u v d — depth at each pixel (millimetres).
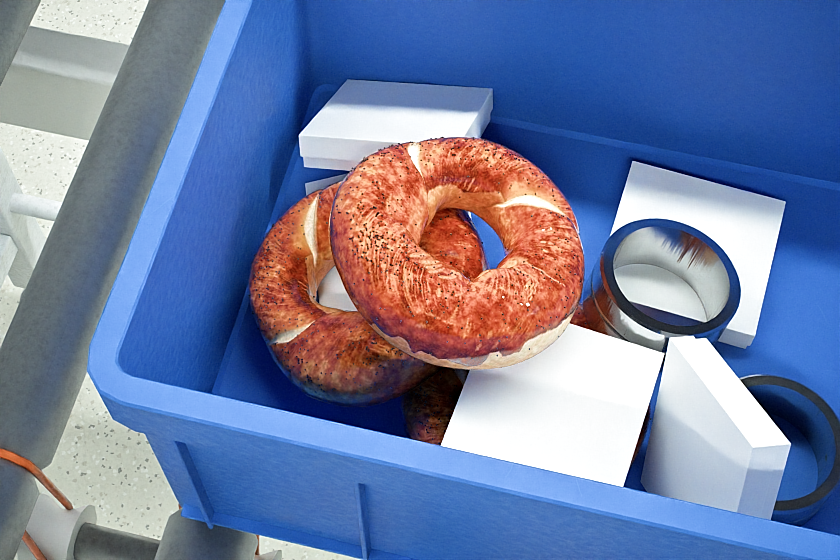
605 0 695
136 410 547
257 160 717
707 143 781
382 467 536
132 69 837
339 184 721
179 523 701
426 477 534
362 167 666
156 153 821
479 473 530
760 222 753
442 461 532
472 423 658
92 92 1024
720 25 691
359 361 666
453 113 751
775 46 695
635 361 672
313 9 756
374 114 754
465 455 534
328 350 672
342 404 681
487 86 784
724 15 684
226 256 695
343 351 669
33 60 1019
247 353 737
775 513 658
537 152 799
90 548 838
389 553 674
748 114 749
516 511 544
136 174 806
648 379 667
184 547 691
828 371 731
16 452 724
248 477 622
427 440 679
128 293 568
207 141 619
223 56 627
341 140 725
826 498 661
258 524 681
